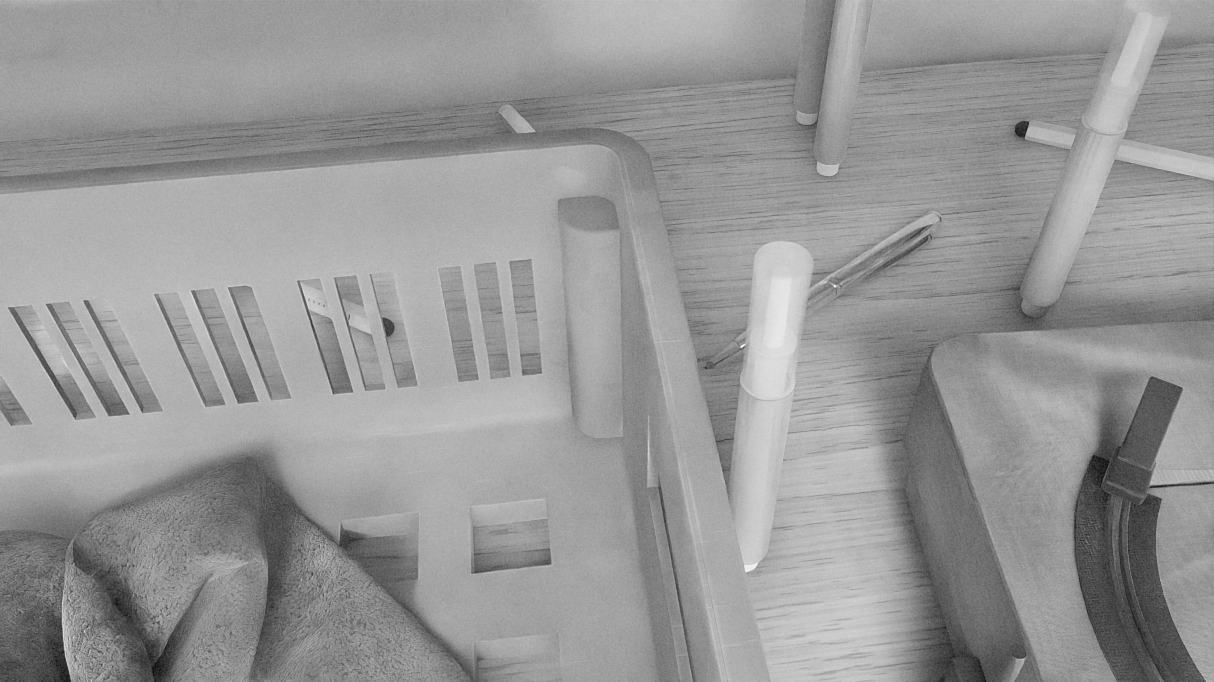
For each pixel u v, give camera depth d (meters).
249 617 0.308
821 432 0.400
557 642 0.338
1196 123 0.526
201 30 0.569
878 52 0.629
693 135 0.525
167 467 0.379
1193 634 0.268
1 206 0.299
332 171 0.304
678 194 0.495
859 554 0.365
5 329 0.332
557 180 0.315
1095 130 0.370
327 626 0.321
